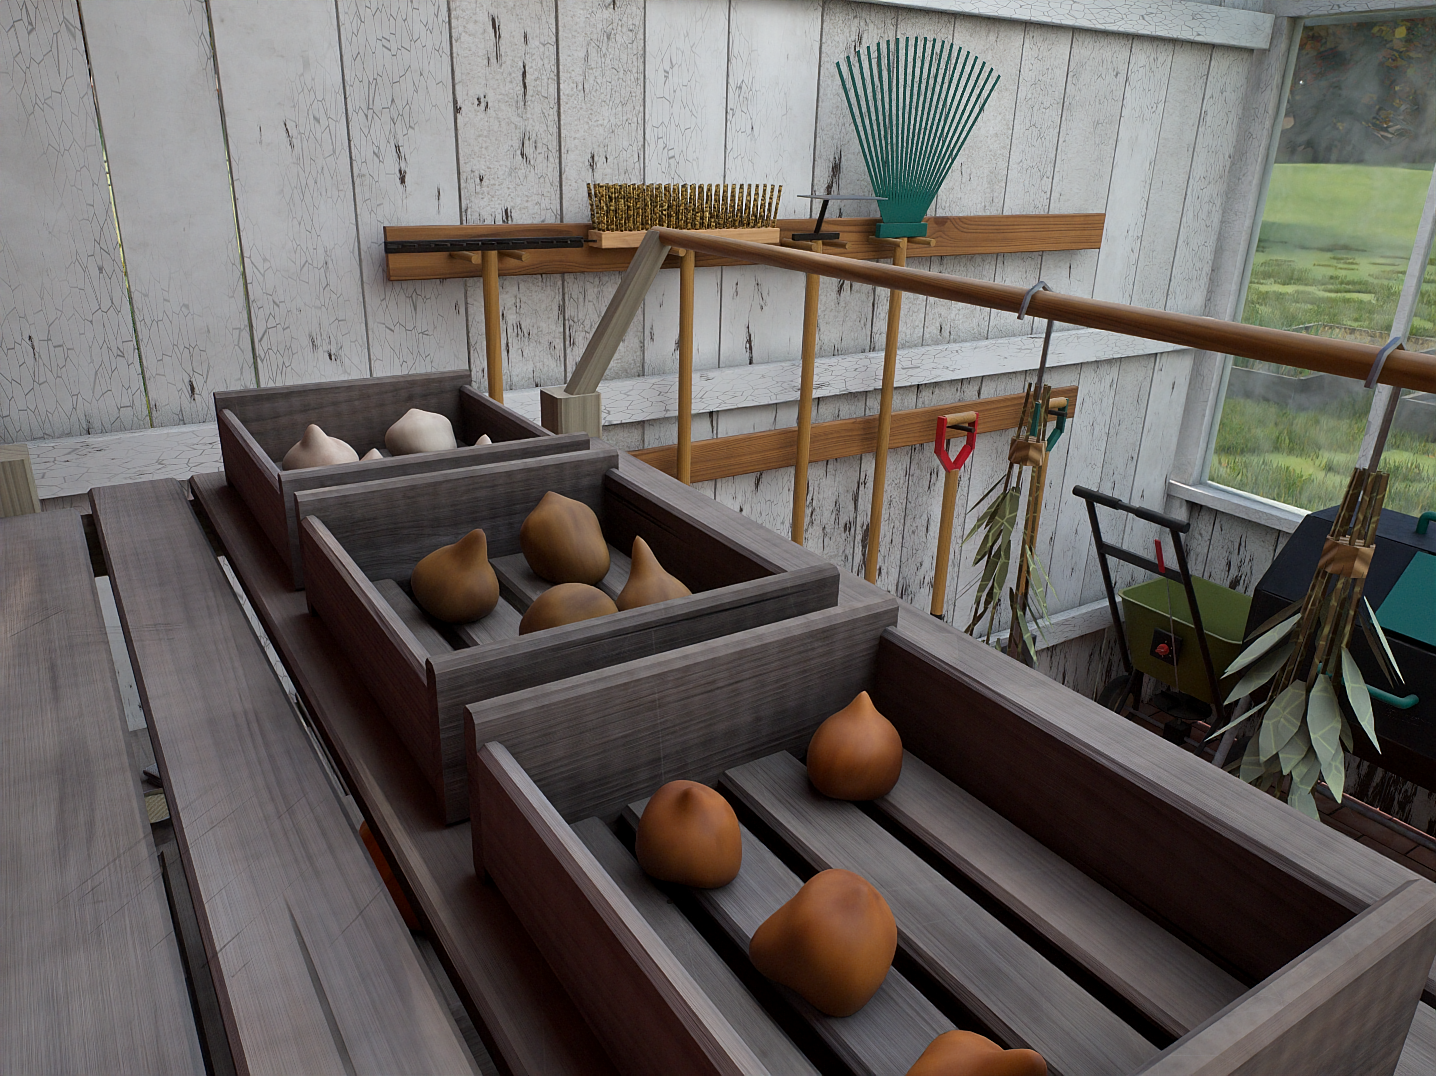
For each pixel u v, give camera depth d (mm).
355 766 464
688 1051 260
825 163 2262
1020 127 2544
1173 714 3166
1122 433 3172
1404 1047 335
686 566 608
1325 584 516
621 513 668
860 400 2538
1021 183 2606
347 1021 332
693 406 2227
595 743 398
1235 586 3314
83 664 544
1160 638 3059
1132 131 2767
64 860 400
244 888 388
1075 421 3026
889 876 381
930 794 430
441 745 410
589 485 674
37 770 455
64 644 564
